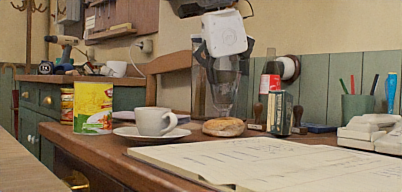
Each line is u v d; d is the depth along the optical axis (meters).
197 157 0.489
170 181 0.407
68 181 0.800
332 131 0.919
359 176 0.401
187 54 1.346
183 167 0.429
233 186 0.373
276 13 1.144
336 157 0.533
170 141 0.666
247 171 0.429
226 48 0.864
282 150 0.563
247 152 0.537
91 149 0.596
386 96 0.808
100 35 2.178
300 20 1.068
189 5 0.917
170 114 0.641
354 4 0.929
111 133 0.757
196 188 0.383
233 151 0.541
